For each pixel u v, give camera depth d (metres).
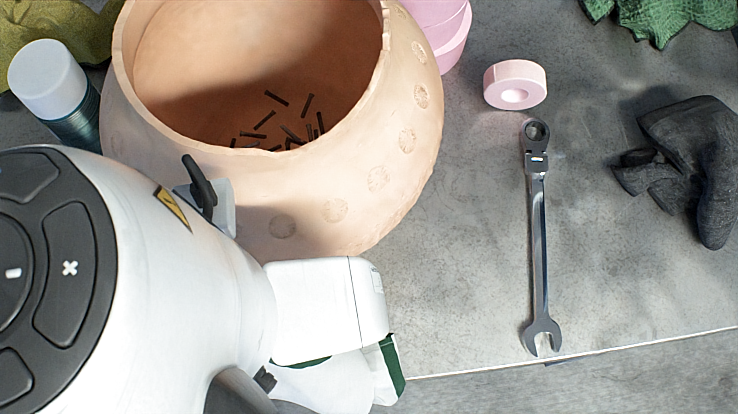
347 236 0.443
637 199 0.644
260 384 0.268
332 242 0.441
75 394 0.116
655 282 0.613
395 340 0.580
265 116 0.660
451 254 0.620
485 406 1.424
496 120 0.672
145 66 0.549
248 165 0.384
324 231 0.432
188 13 0.559
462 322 0.597
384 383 0.574
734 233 0.632
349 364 0.553
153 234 0.143
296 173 0.404
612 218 0.636
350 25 0.589
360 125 0.407
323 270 0.324
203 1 0.560
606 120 0.676
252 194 0.411
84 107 0.515
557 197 0.643
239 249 0.251
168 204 0.163
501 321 0.598
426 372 0.580
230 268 0.201
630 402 1.428
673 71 0.701
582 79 0.693
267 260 0.439
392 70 0.429
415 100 0.452
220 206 0.342
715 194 0.582
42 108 0.482
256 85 0.650
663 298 0.607
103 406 0.122
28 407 0.113
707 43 0.718
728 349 1.472
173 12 0.544
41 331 0.116
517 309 0.602
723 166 0.573
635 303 0.605
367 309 0.324
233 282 0.200
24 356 0.115
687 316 0.601
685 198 0.629
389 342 0.574
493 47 0.705
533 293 0.600
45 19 0.631
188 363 0.154
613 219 0.636
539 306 0.593
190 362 0.156
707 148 0.593
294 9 0.593
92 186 0.136
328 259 0.326
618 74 0.697
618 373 1.452
